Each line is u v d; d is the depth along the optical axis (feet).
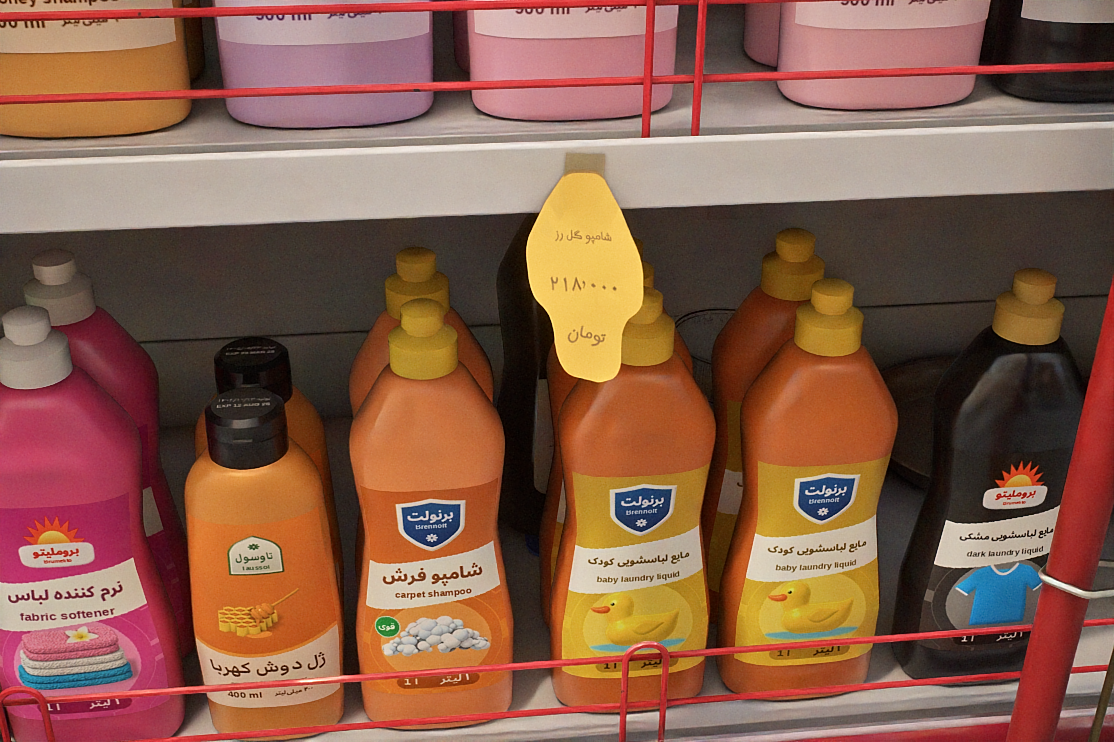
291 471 2.481
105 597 2.546
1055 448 2.637
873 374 2.550
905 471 3.453
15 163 2.044
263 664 2.634
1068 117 2.259
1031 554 2.749
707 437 2.555
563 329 2.116
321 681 2.596
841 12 2.178
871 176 2.210
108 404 2.459
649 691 2.786
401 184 2.125
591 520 2.607
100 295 3.568
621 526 2.610
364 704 2.776
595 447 2.520
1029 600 2.793
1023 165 2.232
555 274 2.135
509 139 2.167
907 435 3.705
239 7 2.012
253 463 2.443
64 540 2.478
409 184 2.126
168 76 2.122
